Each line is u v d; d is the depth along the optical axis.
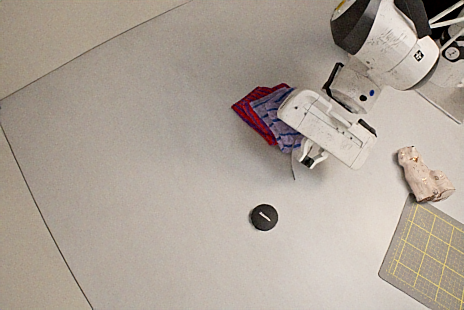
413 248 0.519
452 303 0.464
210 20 0.883
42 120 0.655
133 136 0.639
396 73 0.373
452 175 0.614
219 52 0.798
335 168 0.614
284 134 0.593
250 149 0.632
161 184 0.580
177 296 0.468
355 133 0.495
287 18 0.906
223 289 0.478
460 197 0.584
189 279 0.485
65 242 0.504
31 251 0.396
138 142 0.631
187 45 0.811
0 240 0.343
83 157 0.605
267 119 0.616
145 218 0.540
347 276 0.494
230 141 0.641
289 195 0.578
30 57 0.675
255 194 0.577
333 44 0.844
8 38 0.608
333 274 0.496
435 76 0.753
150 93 0.708
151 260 0.499
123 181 0.579
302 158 0.508
